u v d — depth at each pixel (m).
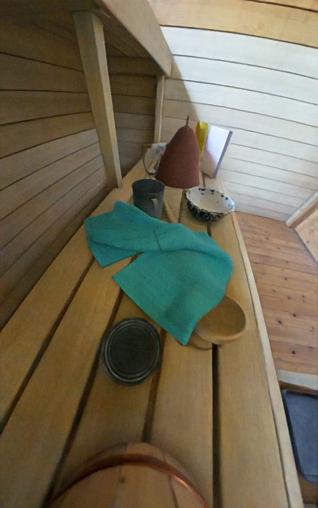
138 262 0.286
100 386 0.165
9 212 0.537
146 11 0.293
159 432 0.143
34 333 0.193
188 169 0.482
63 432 0.135
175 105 0.827
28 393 0.152
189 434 0.143
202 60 0.650
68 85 0.642
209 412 0.156
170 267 0.279
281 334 0.669
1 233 0.523
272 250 1.064
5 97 0.422
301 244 1.151
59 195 0.785
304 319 0.726
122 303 0.236
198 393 0.168
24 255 0.645
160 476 0.095
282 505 0.111
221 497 0.115
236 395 0.168
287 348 0.629
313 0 0.444
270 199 1.204
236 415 0.155
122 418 0.148
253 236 1.152
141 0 0.260
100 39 0.226
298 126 0.775
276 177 1.046
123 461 0.103
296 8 0.472
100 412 0.149
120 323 0.188
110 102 0.311
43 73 0.514
